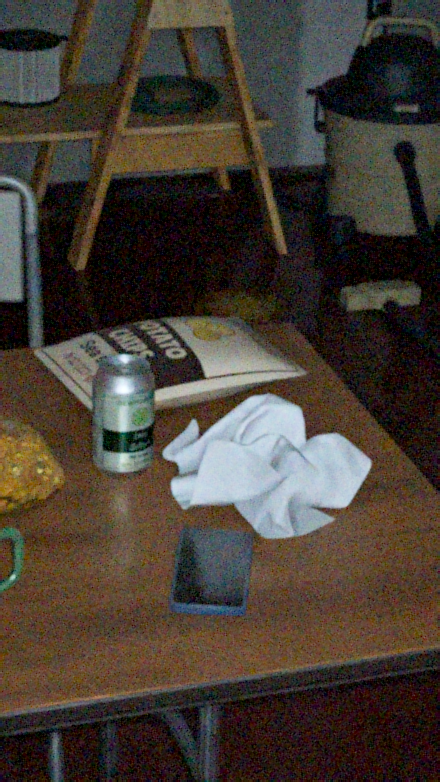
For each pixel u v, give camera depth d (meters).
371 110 4.568
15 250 2.898
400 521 2.062
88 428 2.236
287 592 1.926
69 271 4.649
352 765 2.923
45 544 1.995
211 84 4.989
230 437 2.108
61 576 1.940
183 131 4.684
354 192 4.686
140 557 1.978
